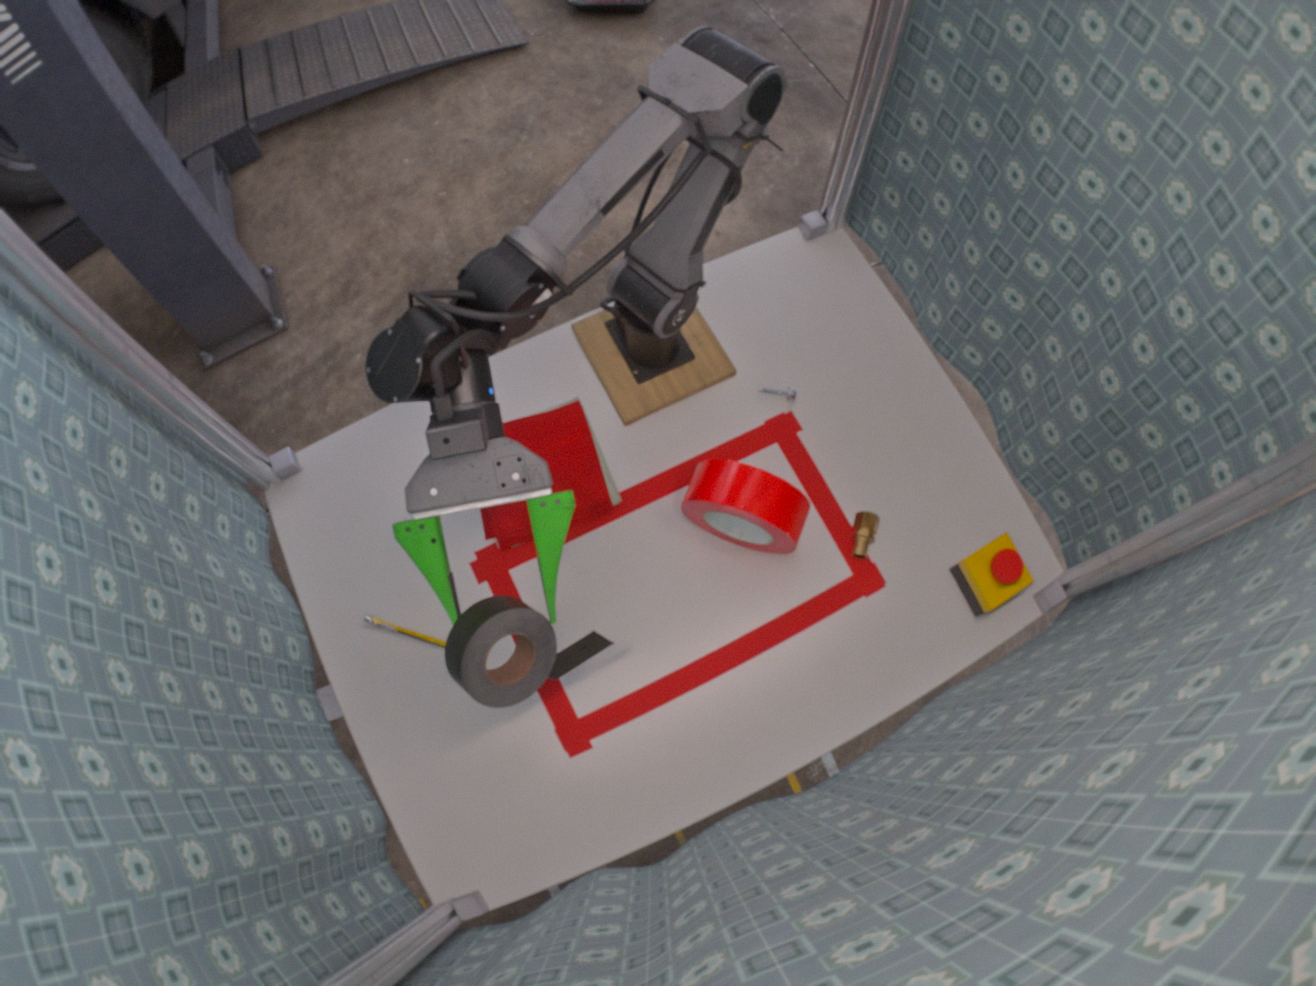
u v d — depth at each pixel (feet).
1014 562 2.597
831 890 1.235
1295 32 0.939
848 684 2.731
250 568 2.628
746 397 3.111
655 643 2.804
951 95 2.273
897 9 2.106
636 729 2.702
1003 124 2.119
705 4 7.840
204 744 1.728
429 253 6.704
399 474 3.039
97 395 1.848
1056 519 2.858
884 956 0.827
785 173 6.917
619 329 3.161
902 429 3.052
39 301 1.537
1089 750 1.099
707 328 3.169
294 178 7.118
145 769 1.378
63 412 1.647
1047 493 2.833
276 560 5.804
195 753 1.650
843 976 0.816
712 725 2.699
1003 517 2.919
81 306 1.682
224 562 2.384
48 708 1.147
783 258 3.328
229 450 2.675
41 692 1.146
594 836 2.573
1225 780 0.639
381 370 1.886
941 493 2.960
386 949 1.734
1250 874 0.451
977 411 6.083
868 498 2.962
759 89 1.916
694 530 2.939
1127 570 2.274
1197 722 0.853
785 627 2.809
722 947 1.147
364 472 3.046
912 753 2.101
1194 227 1.577
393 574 2.906
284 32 8.056
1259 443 1.622
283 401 6.265
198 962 1.162
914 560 2.875
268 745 2.108
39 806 0.951
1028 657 2.387
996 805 1.202
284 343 6.455
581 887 2.292
